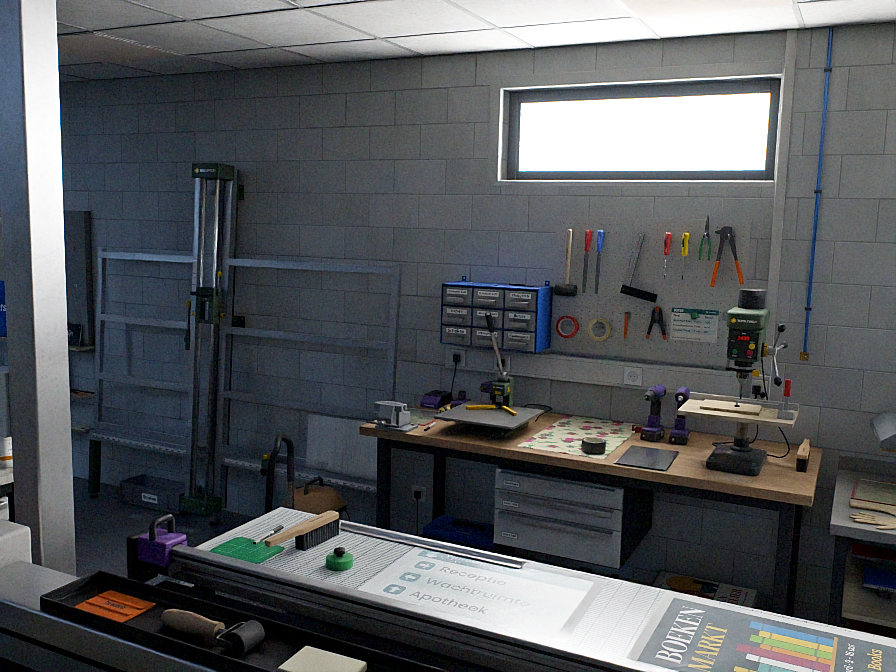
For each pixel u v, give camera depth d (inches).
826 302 141.86
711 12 129.67
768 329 145.54
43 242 62.94
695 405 132.62
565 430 151.74
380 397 183.96
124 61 183.61
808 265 142.49
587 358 160.17
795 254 143.22
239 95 192.29
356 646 46.05
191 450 194.68
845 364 141.57
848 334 140.87
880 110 135.25
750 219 145.85
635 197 154.35
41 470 64.40
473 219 169.40
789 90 140.00
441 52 165.90
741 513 151.92
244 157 193.55
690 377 151.33
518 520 140.55
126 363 217.86
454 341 163.91
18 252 62.53
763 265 145.71
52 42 62.24
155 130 204.81
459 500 177.85
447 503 179.25
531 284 165.31
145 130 206.26
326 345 188.92
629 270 154.01
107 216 215.23
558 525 137.39
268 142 190.06
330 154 182.99
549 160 166.04
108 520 199.30
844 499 127.12
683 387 146.56
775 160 142.61
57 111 63.10
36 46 61.10
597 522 135.73
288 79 185.79
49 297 63.79
